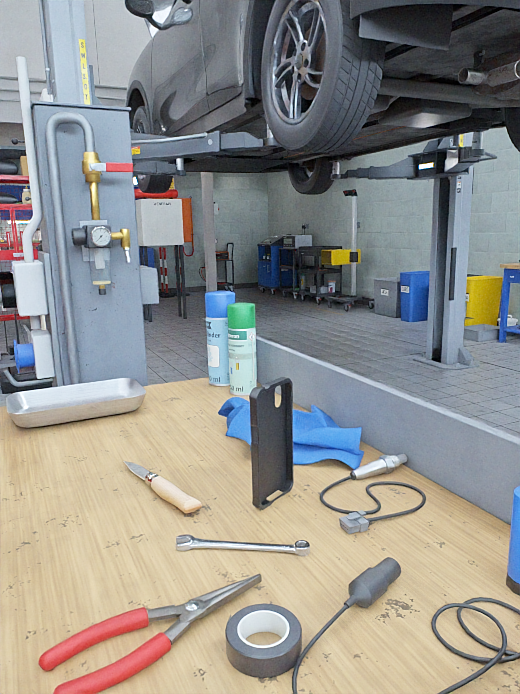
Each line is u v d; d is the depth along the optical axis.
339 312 8.000
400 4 1.699
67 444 0.881
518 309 6.123
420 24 1.869
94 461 0.814
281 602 0.498
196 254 10.917
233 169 5.403
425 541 0.589
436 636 0.450
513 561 0.501
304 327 6.866
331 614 0.482
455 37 2.084
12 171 6.615
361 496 0.690
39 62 6.094
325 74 1.987
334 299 8.245
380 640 0.450
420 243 7.418
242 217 11.194
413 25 1.859
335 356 5.297
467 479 0.667
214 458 0.815
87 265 1.248
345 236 8.992
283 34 2.291
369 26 1.792
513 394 4.004
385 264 8.143
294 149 2.273
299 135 2.199
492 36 2.082
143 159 3.120
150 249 10.052
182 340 6.227
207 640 0.454
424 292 7.032
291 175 5.380
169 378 4.645
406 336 6.178
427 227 7.264
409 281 6.936
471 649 0.438
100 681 0.402
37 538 0.612
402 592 0.508
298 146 2.239
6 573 0.550
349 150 4.408
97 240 1.164
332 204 9.231
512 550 0.501
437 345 5.069
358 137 3.771
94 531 0.623
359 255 8.328
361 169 4.680
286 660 0.417
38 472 0.780
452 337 4.787
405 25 1.846
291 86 2.383
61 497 0.705
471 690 0.400
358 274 8.786
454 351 4.842
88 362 1.290
